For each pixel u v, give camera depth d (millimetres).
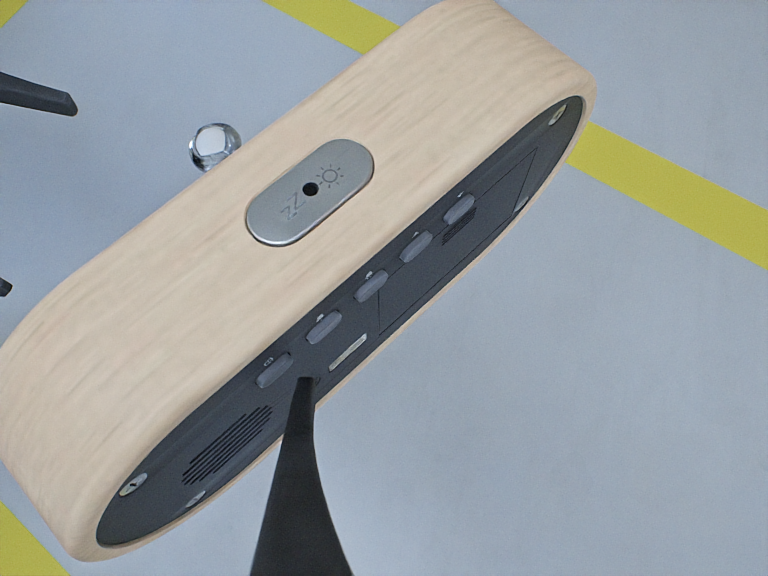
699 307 411
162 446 120
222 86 538
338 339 155
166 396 112
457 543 388
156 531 159
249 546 408
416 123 133
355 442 419
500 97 135
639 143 456
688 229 429
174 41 565
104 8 593
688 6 488
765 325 400
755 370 392
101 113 551
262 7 561
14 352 120
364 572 391
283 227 124
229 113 528
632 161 453
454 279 201
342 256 122
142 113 543
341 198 126
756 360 394
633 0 498
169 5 581
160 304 119
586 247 437
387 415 421
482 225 178
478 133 132
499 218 187
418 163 129
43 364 118
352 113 134
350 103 135
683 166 445
